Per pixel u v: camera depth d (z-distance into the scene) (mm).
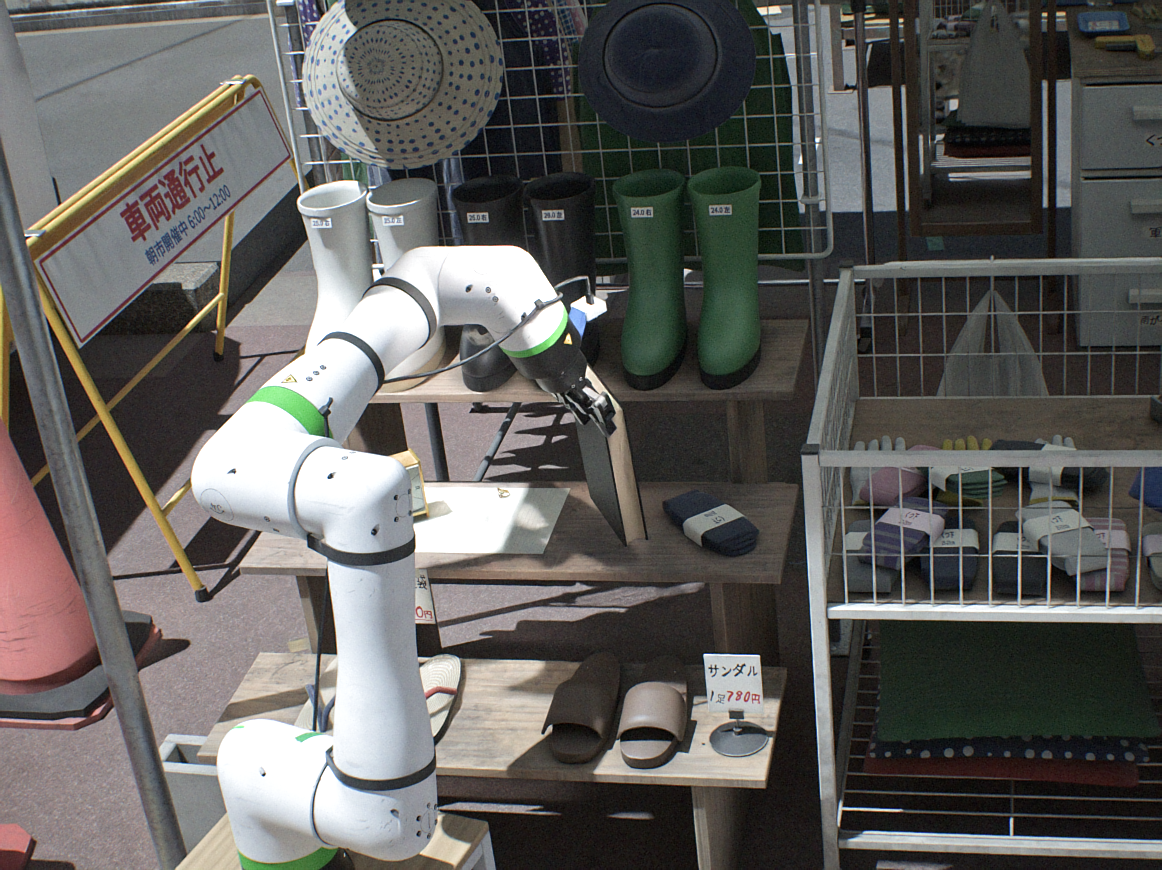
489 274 2370
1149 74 4095
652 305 2960
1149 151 4184
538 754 2653
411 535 2119
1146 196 4235
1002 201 4591
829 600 2569
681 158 3151
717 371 2877
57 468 2576
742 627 2952
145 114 6860
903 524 2630
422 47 2901
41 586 3496
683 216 2979
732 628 2844
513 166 3246
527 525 2917
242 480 2129
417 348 2425
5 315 3639
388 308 2377
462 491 3045
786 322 3098
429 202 3034
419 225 3036
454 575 2825
